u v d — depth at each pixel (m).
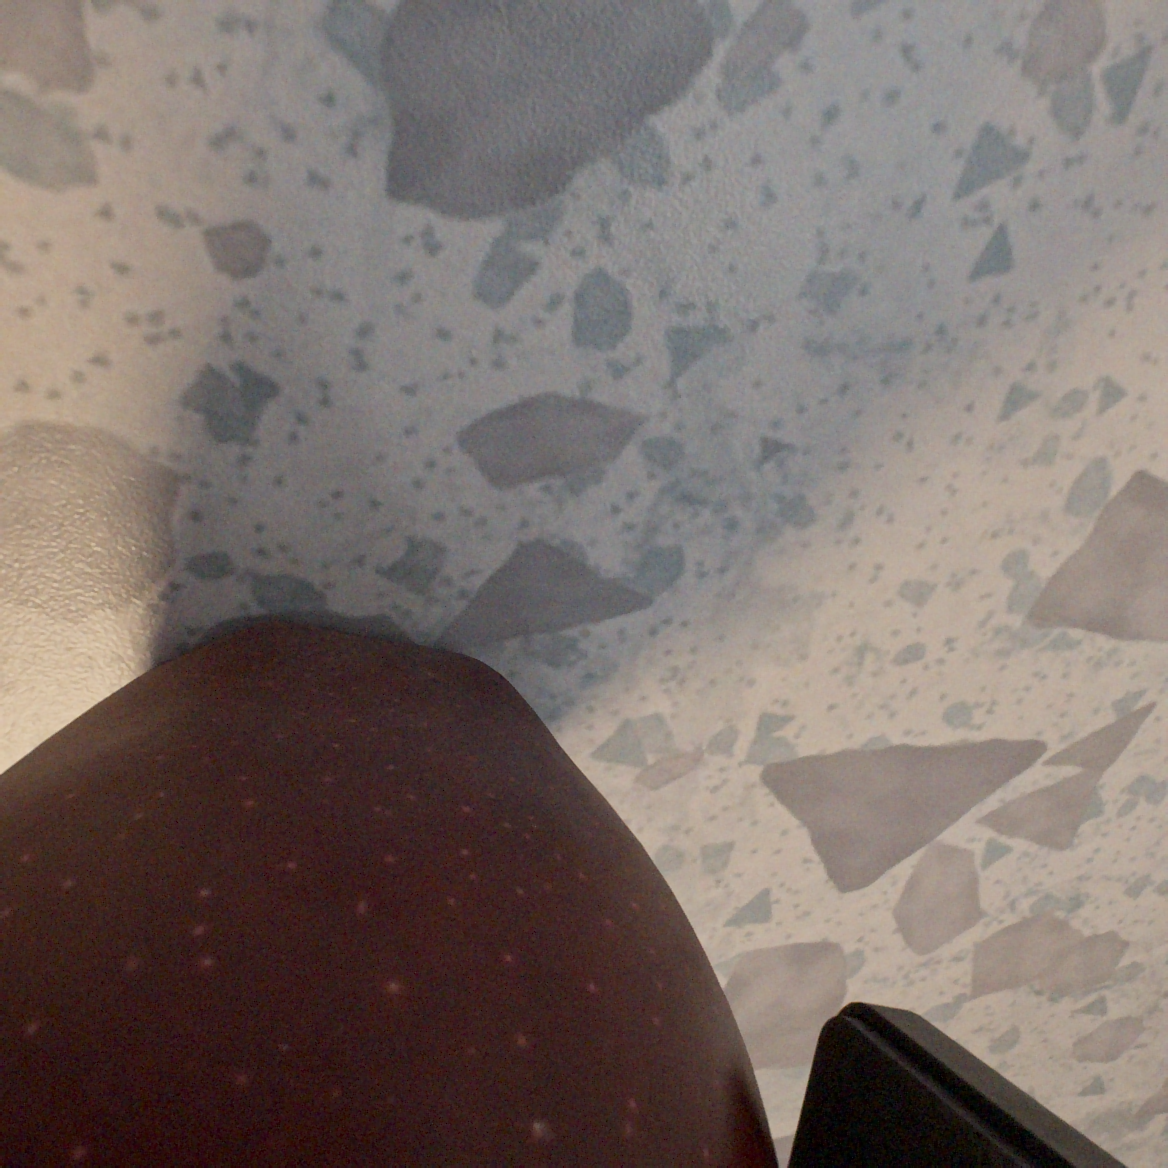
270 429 0.090
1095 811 0.150
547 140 0.081
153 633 0.100
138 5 0.071
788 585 0.113
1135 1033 0.195
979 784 0.141
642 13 0.077
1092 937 0.171
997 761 0.138
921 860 0.148
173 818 0.052
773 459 0.103
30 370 0.083
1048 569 0.120
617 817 0.074
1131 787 0.148
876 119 0.086
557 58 0.078
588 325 0.091
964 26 0.083
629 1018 0.051
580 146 0.082
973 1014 0.178
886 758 0.133
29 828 0.053
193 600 0.099
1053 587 0.121
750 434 0.101
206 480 0.092
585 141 0.082
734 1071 0.056
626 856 0.066
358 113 0.078
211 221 0.080
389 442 0.093
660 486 0.102
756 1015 0.163
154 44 0.072
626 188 0.085
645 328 0.092
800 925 0.151
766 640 0.117
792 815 0.136
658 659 0.115
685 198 0.086
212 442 0.090
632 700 0.118
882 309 0.096
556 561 0.105
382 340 0.088
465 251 0.085
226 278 0.082
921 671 0.125
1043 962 0.172
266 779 0.057
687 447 0.100
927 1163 0.056
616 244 0.087
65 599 0.096
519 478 0.098
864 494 0.108
